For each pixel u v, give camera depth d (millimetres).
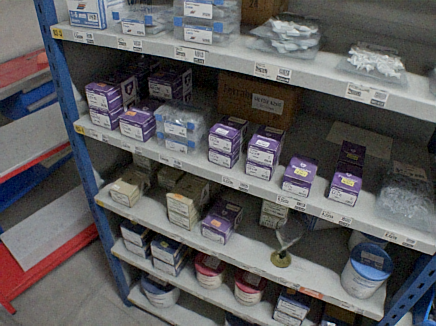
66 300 1564
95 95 800
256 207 1055
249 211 1040
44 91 1813
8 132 1399
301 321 966
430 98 457
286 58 552
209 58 573
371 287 751
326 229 986
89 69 922
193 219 953
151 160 1068
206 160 762
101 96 792
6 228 1913
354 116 919
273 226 970
